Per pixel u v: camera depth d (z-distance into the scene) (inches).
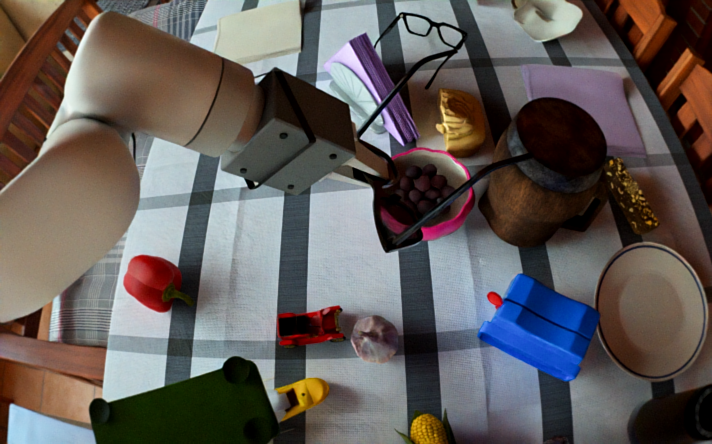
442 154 22.32
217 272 23.00
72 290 38.00
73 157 7.71
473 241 21.87
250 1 37.30
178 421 15.28
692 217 20.19
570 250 20.71
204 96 10.74
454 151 23.79
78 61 8.56
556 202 16.40
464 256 21.52
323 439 17.82
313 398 18.22
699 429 10.26
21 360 27.44
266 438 14.89
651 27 25.48
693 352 15.95
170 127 10.80
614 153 23.23
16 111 35.23
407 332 19.97
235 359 16.70
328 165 14.19
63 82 42.66
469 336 19.41
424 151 22.59
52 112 86.87
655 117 24.24
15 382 51.72
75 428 24.99
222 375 16.27
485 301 20.15
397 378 18.89
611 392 16.60
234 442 14.93
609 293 18.75
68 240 7.93
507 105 26.22
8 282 7.23
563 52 28.32
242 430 15.24
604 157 15.54
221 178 26.33
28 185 7.19
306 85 13.46
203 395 16.00
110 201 8.38
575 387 17.15
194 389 16.12
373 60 23.93
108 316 35.88
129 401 15.59
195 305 22.12
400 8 33.12
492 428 16.97
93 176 7.98
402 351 19.53
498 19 31.03
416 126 26.24
